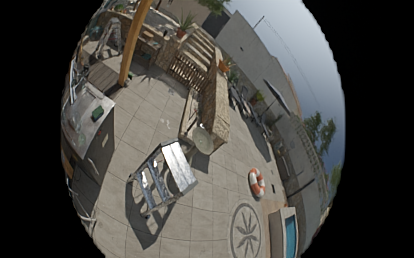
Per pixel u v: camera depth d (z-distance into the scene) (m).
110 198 0.855
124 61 1.399
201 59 3.977
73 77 0.272
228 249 1.408
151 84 2.265
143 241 0.849
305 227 2.716
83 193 0.571
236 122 4.488
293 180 4.948
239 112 5.528
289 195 4.679
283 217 2.339
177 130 2.131
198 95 3.154
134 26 1.078
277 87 8.005
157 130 1.817
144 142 1.546
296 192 4.349
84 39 1.029
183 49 3.524
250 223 2.069
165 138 1.850
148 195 0.985
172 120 2.173
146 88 2.104
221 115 2.159
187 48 3.715
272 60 6.686
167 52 2.569
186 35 3.023
